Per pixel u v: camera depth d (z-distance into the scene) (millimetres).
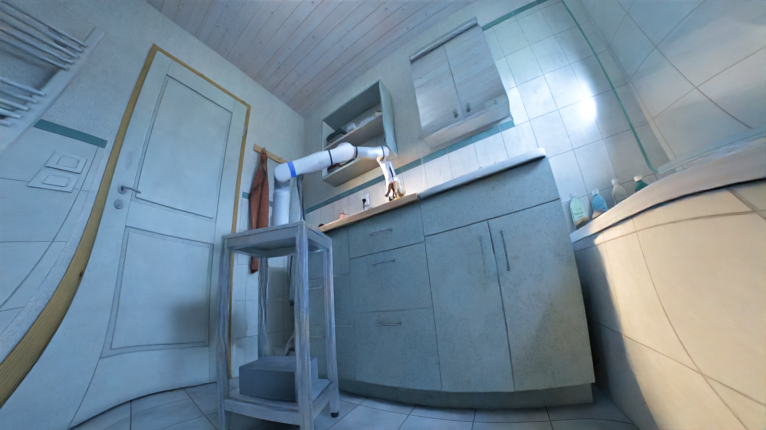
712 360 287
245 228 1780
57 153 786
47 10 868
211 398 1019
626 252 430
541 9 1310
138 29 1133
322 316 1311
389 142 1693
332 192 2190
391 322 1050
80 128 857
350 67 2193
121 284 902
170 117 1319
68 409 707
